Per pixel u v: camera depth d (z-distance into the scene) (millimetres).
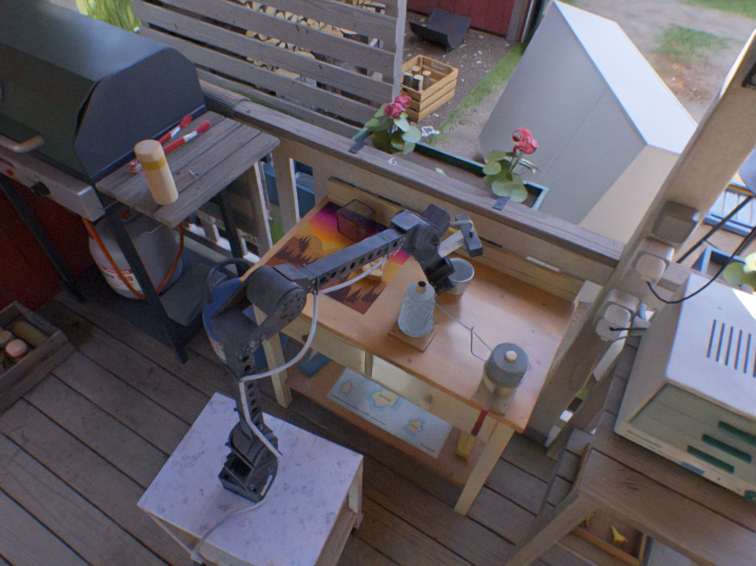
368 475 1719
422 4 4086
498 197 1310
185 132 1436
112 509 1626
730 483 957
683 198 979
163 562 1533
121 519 1607
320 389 1726
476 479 1404
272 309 764
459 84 3437
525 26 3769
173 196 1232
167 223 1209
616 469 1000
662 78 3582
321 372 1769
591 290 2166
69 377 1924
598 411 1470
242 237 2022
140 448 1756
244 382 840
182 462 1151
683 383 862
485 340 1225
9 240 1882
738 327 942
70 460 1722
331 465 1157
